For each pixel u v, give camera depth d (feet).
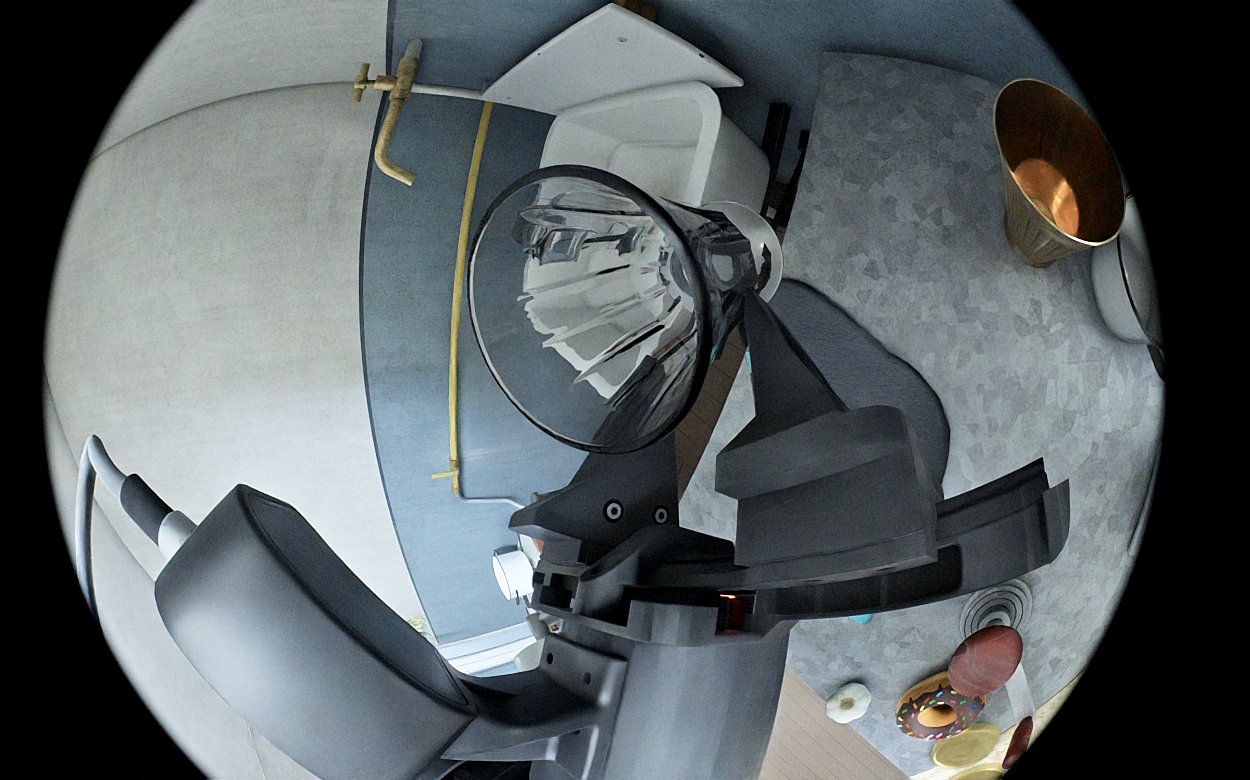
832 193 0.785
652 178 2.096
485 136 2.161
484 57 1.379
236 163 1.216
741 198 1.403
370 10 0.630
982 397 0.506
